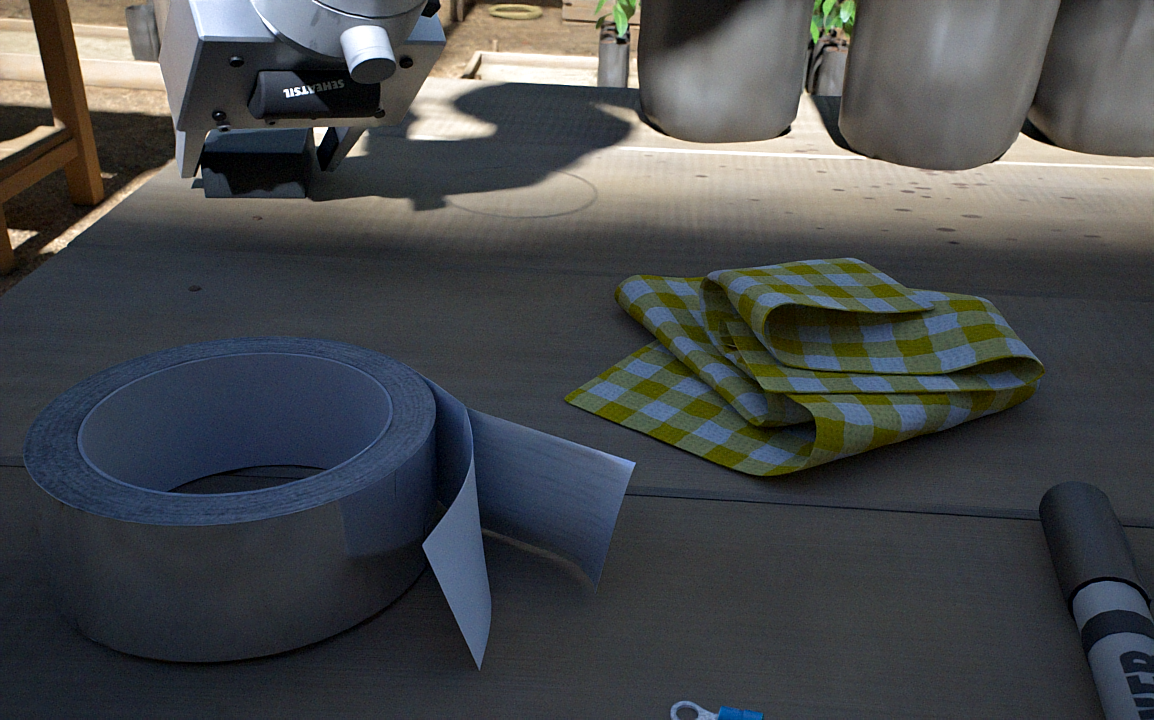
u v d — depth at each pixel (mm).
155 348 413
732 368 401
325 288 469
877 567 311
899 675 273
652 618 287
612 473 285
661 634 282
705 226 557
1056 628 292
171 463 327
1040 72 654
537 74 4095
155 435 319
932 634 287
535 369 410
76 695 258
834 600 297
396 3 416
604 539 289
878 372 376
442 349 422
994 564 315
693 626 285
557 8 5636
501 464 301
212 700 257
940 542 323
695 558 311
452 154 651
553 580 299
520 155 655
